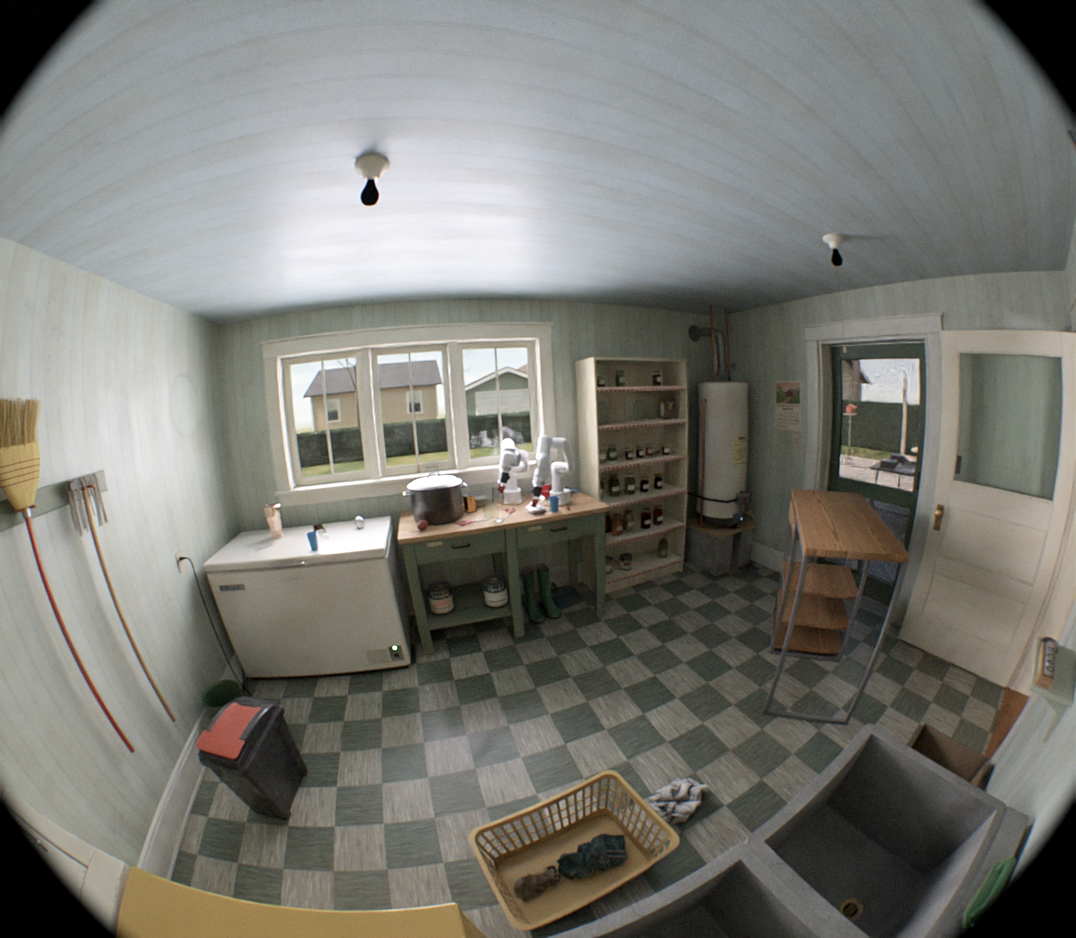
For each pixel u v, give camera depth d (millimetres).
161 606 1121
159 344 1273
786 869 278
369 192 830
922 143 418
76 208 330
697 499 3241
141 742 634
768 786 1003
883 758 429
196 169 541
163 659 1012
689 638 2207
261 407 2159
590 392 2686
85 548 688
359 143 719
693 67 492
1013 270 703
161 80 208
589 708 1710
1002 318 884
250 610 1660
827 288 1995
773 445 2891
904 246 1067
